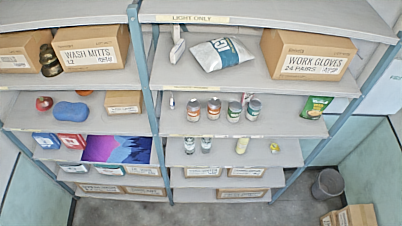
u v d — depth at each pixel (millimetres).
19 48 806
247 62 1014
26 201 1380
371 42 1147
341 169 2330
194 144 1448
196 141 1586
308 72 934
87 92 1245
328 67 914
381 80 1172
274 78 954
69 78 913
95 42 831
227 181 1831
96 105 1264
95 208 2119
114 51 876
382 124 1748
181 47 979
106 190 2001
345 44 853
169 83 918
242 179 1846
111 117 1224
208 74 957
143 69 845
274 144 1580
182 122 1230
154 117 1078
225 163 1504
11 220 1205
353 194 2084
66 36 824
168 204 2201
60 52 843
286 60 879
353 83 988
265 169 1724
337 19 732
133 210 2142
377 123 1781
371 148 1877
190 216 2147
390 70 1108
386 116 1693
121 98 1185
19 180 1325
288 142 1616
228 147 1572
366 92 945
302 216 2180
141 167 1685
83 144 1475
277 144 1603
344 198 2220
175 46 956
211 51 933
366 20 758
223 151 1553
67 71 925
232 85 929
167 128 1204
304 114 1261
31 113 1208
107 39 828
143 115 1242
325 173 2261
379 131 1783
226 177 1850
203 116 1259
